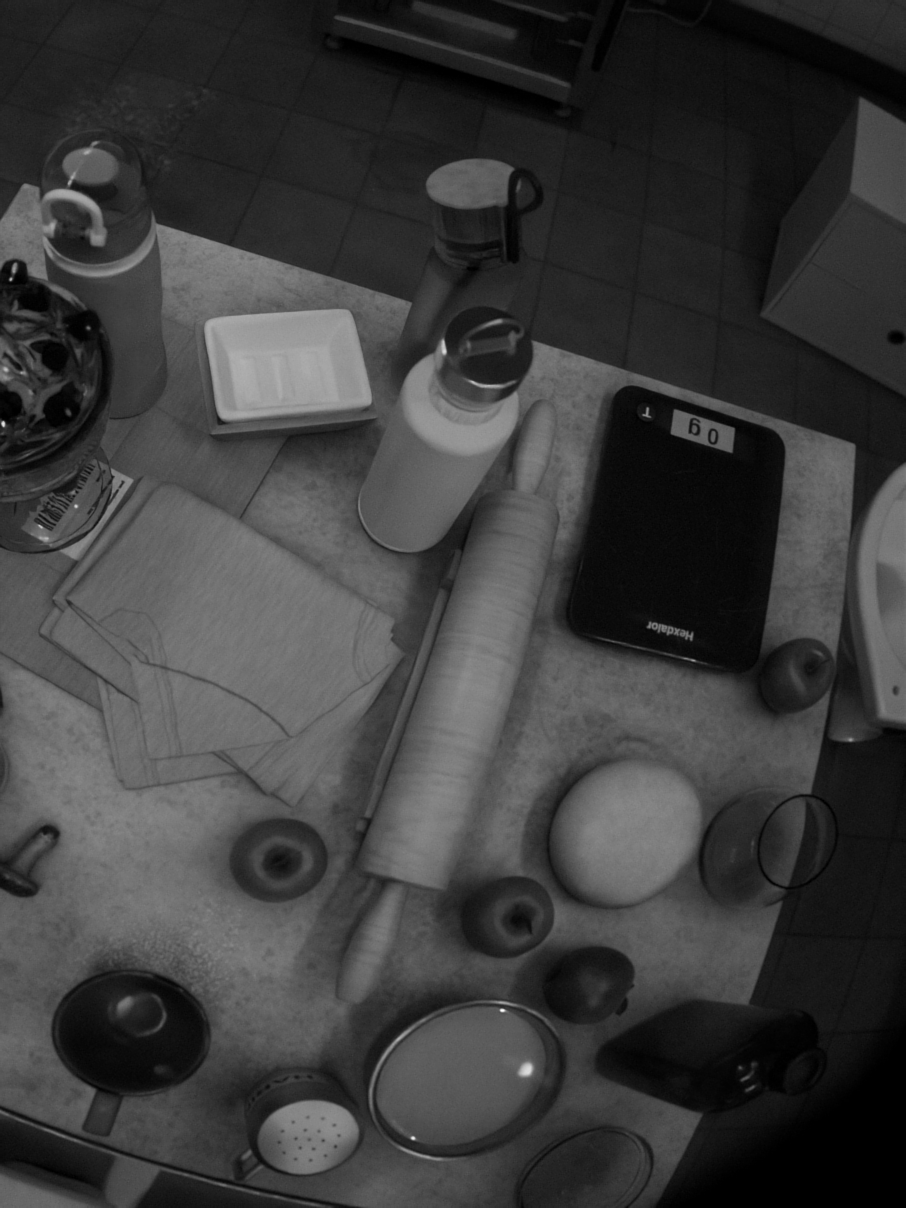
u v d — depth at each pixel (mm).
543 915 484
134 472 729
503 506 639
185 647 637
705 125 2144
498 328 521
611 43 1869
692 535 670
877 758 1265
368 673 627
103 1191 405
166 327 801
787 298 1747
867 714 1013
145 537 675
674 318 1832
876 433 1656
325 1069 467
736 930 494
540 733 607
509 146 2093
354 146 2090
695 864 533
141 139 2103
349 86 2195
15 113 2152
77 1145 430
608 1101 424
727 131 2134
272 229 1964
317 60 2243
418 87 2193
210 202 2003
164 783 595
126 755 604
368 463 735
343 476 730
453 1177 401
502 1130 396
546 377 775
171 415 756
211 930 534
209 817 582
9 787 593
